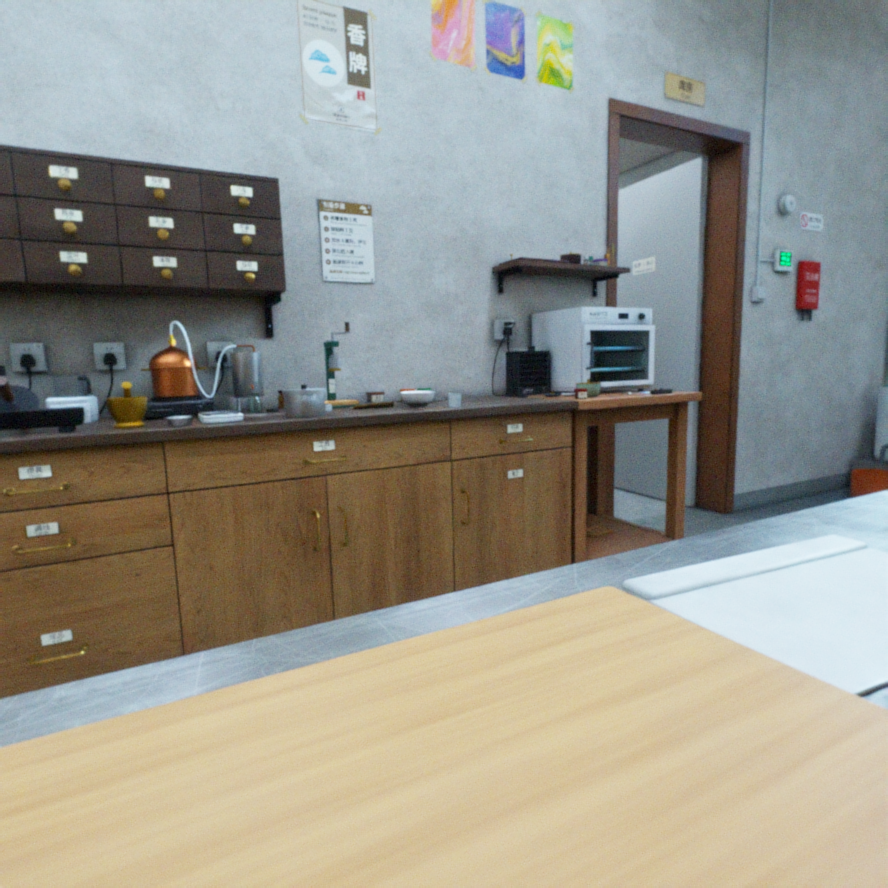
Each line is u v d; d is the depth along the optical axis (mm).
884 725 100
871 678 147
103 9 1803
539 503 2091
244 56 2002
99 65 1814
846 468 4083
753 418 3533
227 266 1847
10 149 1562
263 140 2061
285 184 2113
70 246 1648
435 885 72
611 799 85
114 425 1514
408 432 1815
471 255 2503
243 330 2103
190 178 1770
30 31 1727
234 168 2028
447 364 2508
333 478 1717
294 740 100
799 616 183
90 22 1791
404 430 1807
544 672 120
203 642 1596
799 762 92
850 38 3554
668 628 138
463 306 2513
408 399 1973
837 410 3948
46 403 1707
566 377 2485
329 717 107
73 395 1720
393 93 2262
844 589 203
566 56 2612
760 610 188
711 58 3031
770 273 3453
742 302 3346
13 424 1413
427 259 2409
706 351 3512
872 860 74
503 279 2591
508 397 2395
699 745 96
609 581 221
